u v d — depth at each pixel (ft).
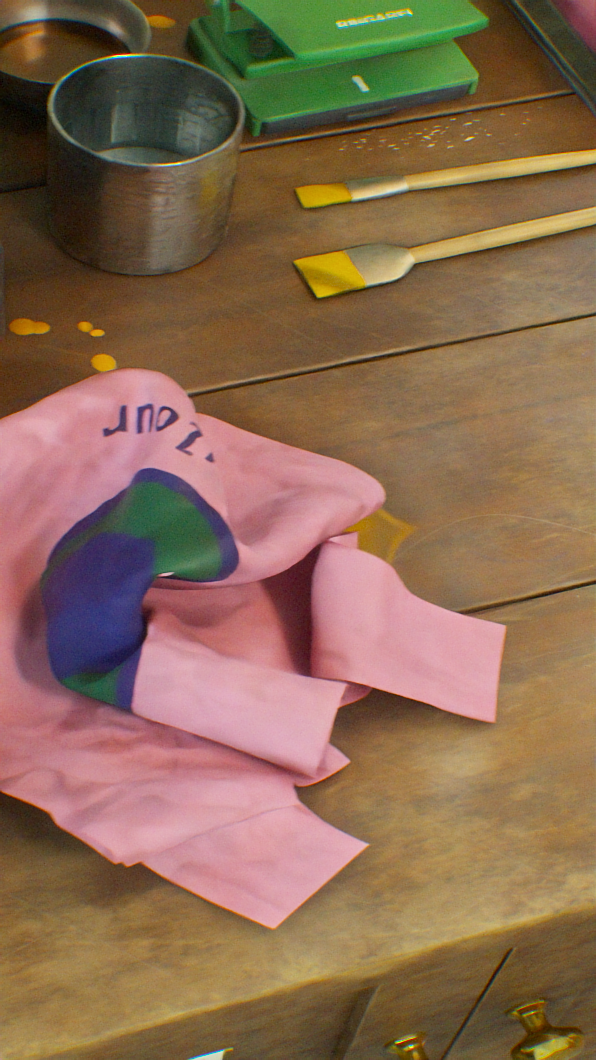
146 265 3.213
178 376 3.135
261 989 2.597
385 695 2.849
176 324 3.192
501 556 2.994
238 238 3.301
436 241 3.330
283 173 3.389
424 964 2.697
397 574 2.963
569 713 2.855
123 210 3.094
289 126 3.429
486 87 3.538
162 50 3.529
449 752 2.806
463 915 2.673
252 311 3.218
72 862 2.674
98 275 3.236
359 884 2.687
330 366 3.176
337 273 3.256
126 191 3.054
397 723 2.826
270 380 3.157
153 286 3.232
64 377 3.117
